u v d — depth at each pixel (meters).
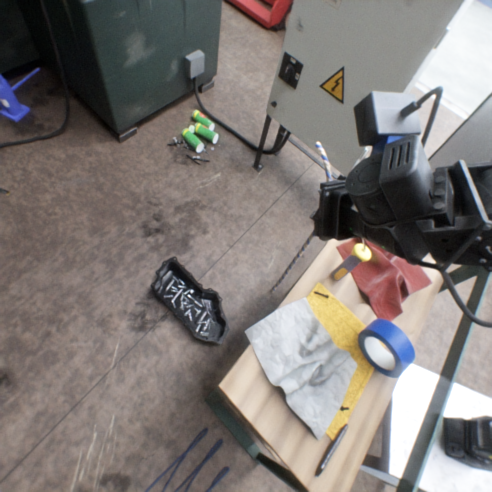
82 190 1.750
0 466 1.136
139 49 1.616
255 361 0.674
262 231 1.819
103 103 1.730
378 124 0.306
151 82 1.824
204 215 1.805
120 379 1.334
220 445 1.273
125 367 1.359
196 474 1.214
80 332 1.396
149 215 1.744
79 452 1.193
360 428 0.645
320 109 1.401
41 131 1.900
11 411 1.219
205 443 1.275
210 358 1.436
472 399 0.886
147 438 1.250
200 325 1.490
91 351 1.367
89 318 1.431
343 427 0.628
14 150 1.802
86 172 1.812
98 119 2.024
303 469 0.594
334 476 0.597
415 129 0.322
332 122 1.396
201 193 1.877
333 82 1.281
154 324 1.467
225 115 2.246
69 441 1.204
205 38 1.956
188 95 2.283
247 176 2.003
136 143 1.980
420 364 1.591
